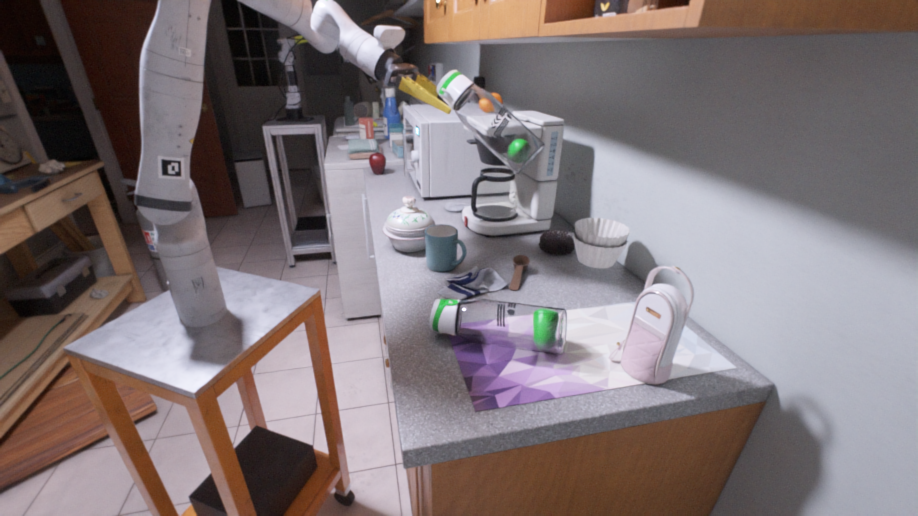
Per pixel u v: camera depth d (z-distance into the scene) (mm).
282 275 2834
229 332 876
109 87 3173
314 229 2916
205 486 1131
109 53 3077
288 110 2624
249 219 3756
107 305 2201
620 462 685
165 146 721
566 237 1116
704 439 707
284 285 1051
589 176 1171
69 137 4593
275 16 813
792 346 647
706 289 801
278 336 917
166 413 1761
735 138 711
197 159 3544
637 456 688
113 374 805
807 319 621
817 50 574
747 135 688
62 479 1490
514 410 625
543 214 1201
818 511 631
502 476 634
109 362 791
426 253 1011
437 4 1297
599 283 966
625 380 681
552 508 705
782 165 636
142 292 2516
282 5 797
